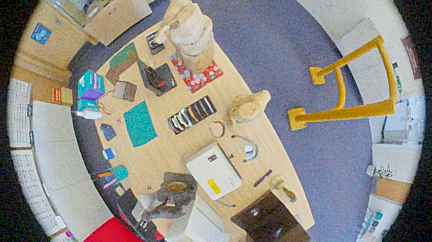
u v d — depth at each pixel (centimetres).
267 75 126.6
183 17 26.6
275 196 43.9
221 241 29.8
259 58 128.5
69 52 99.2
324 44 132.3
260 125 49.2
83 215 51.4
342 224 97.3
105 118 49.8
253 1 138.9
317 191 112.0
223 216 45.2
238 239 43.3
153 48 51.1
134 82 51.4
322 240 96.2
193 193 38.4
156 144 48.6
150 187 45.7
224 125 48.9
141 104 50.3
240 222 42.7
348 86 125.8
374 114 29.7
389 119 97.1
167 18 28.9
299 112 119.4
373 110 30.2
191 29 28.7
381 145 88.4
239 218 43.0
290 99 123.9
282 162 47.5
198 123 49.4
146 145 48.6
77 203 54.8
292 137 120.0
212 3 138.1
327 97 124.1
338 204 106.4
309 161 116.8
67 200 43.0
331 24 115.8
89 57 133.8
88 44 125.5
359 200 101.7
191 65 44.3
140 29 135.1
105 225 48.5
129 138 48.9
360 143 116.4
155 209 26.0
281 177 45.4
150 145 48.6
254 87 125.3
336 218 102.2
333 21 108.0
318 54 130.1
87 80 39.1
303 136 119.9
